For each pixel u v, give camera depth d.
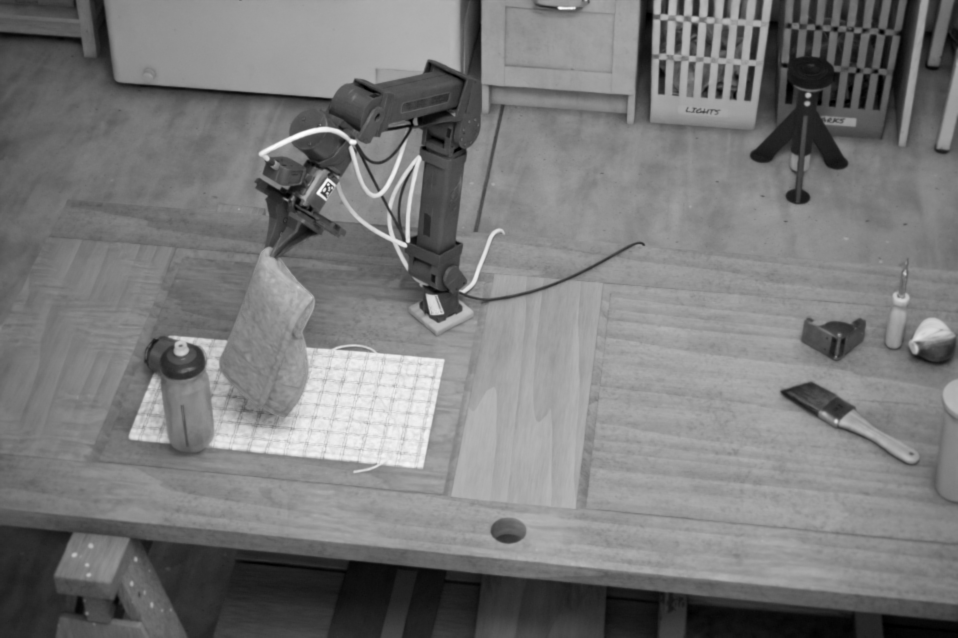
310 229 2.799
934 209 4.672
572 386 3.067
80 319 3.206
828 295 3.250
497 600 3.310
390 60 4.929
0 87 5.129
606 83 4.889
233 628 3.285
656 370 3.112
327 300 3.260
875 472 2.921
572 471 2.911
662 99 4.932
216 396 3.058
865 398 3.056
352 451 2.956
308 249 3.358
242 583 3.367
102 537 2.852
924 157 4.850
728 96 4.898
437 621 3.296
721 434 2.990
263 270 2.763
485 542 2.794
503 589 3.330
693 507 2.863
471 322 3.211
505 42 4.869
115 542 2.844
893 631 3.274
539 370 3.098
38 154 4.875
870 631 3.233
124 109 5.041
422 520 2.830
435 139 3.034
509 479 2.898
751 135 4.932
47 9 5.224
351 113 2.780
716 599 3.295
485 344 3.150
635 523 2.823
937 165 4.822
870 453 2.955
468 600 3.334
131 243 3.375
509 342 3.154
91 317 3.210
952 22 5.307
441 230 3.078
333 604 3.327
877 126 4.891
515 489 2.881
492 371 3.096
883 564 2.756
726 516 2.848
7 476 2.907
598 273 3.300
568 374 3.090
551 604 3.302
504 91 5.030
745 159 4.846
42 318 3.208
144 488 2.885
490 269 3.310
